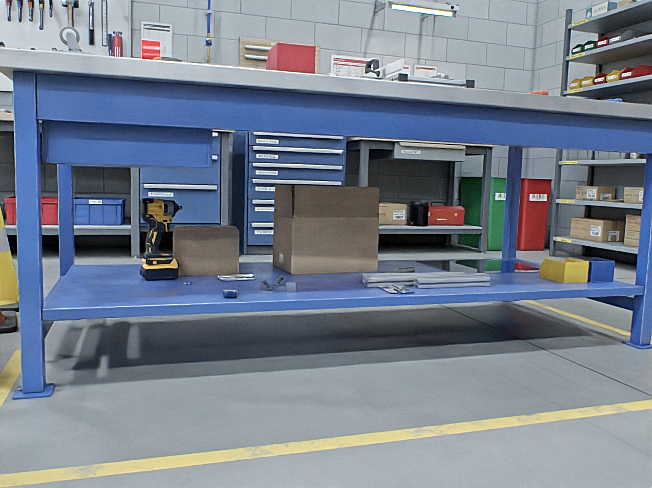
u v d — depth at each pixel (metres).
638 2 3.856
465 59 5.249
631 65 4.354
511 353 1.970
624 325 2.417
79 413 1.371
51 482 1.061
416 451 1.233
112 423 1.322
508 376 1.732
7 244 2.408
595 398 1.571
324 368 1.756
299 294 1.744
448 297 1.819
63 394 1.484
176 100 1.500
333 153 4.318
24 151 1.400
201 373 1.677
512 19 5.352
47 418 1.336
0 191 4.210
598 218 4.616
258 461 1.168
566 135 1.887
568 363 1.876
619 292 2.033
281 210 2.184
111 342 1.954
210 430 1.304
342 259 2.162
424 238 5.329
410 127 1.713
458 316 2.493
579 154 4.443
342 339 2.081
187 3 4.460
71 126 1.471
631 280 3.604
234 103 1.547
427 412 1.444
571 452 1.247
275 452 1.208
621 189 4.458
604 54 4.273
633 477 1.145
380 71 1.888
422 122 1.723
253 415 1.394
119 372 1.663
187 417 1.369
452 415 1.430
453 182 5.237
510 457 1.217
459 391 1.596
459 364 1.834
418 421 1.388
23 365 1.454
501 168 5.498
